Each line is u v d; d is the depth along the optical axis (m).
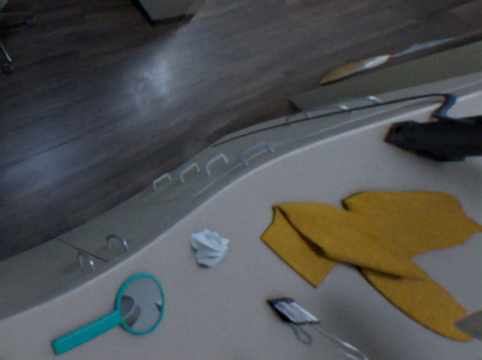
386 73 1.219
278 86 1.510
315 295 0.311
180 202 0.530
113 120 1.353
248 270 0.316
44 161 1.265
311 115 0.772
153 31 1.606
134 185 1.238
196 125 1.371
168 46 1.570
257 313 0.299
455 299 0.321
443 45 1.623
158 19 1.519
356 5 1.770
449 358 0.303
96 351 0.277
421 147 0.382
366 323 0.306
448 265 0.337
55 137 1.308
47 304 0.300
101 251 0.516
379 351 0.298
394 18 1.714
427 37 1.648
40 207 1.192
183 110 1.401
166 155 1.298
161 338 0.283
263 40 1.659
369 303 0.314
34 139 1.301
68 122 1.338
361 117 0.567
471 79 0.635
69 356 0.275
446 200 0.354
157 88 1.441
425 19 1.703
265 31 1.692
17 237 1.142
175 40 1.598
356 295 0.316
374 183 0.371
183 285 0.306
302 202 0.354
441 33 1.658
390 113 0.443
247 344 0.287
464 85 0.600
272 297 0.306
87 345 0.280
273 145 0.565
